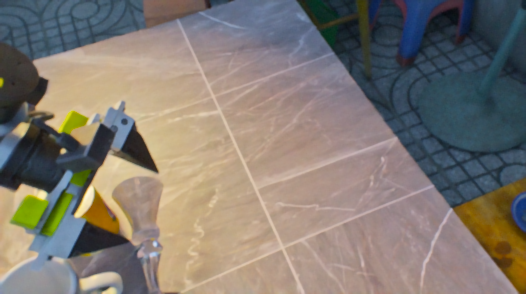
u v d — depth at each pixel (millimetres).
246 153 740
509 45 1421
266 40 892
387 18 2033
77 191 489
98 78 867
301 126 763
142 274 637
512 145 1584
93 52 909
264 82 828
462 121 1631
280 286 611
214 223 672
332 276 613
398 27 1994
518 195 924
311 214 667
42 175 471
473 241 627
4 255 673
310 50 866
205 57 878
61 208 487
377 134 741
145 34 929
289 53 866
